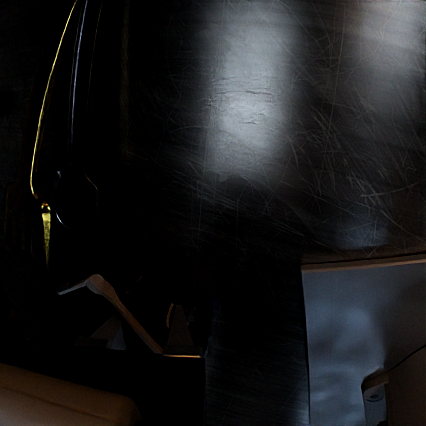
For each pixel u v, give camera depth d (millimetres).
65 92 179
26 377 53
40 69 133
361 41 115
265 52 133
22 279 332
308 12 116
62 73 173
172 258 214
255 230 181
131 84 163
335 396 222
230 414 311
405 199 141
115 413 51
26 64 179
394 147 132
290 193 163
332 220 162
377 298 164
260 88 142
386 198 145
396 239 153
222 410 311
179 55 146
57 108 188
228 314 222
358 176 146
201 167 173
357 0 105
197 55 144
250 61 137
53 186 217
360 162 142
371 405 202
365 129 134
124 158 188
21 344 1676
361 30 112
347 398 219
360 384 205
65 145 200
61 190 219
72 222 229
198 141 166
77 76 169
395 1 98
